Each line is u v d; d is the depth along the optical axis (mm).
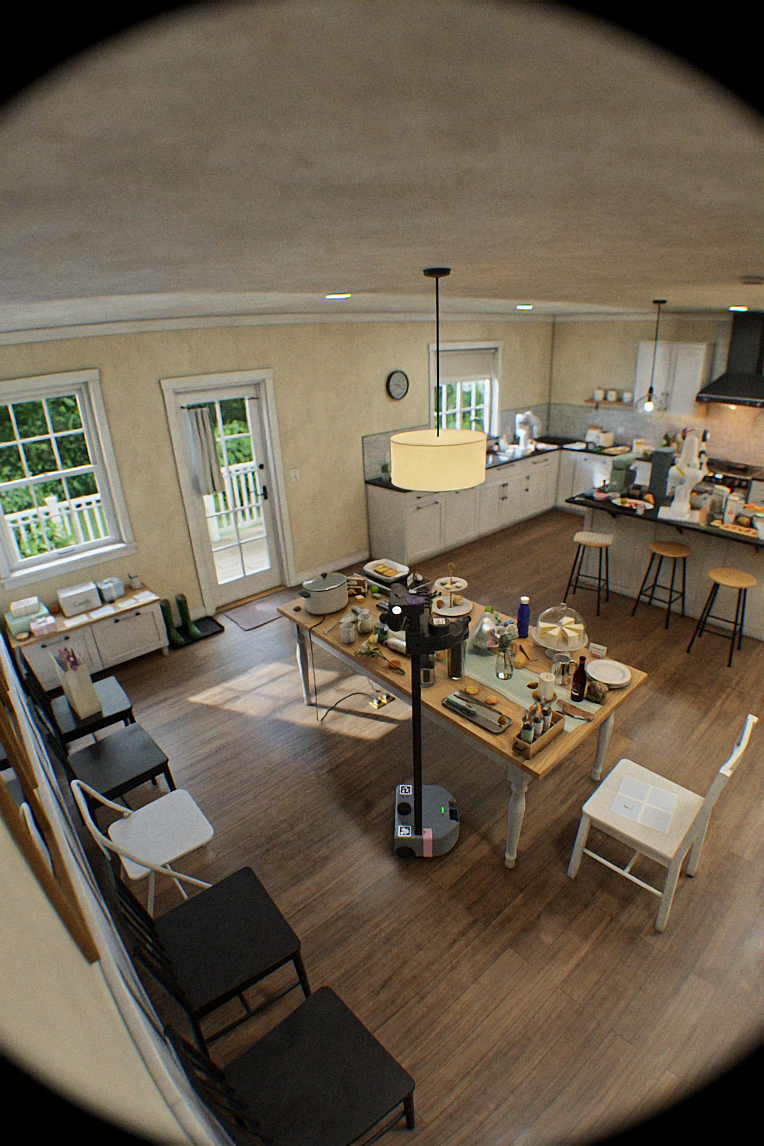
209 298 2803
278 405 4802
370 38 433
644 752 3070
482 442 2413
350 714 3553
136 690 3908
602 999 1843
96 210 931
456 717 2341
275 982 1989
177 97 523
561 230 1404
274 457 4917
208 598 4888
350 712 3572
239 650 4374
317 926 2216
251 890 1916
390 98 578
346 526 5749
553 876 2376
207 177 828
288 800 2894
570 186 968
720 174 812
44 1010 471
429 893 2343
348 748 3254
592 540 4487
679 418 6230
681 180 878
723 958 1912
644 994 1836
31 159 619
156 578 4522
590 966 1971
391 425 5751
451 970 2010
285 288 2627
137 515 4260
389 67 497
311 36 422
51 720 2714
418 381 5820
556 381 7364
